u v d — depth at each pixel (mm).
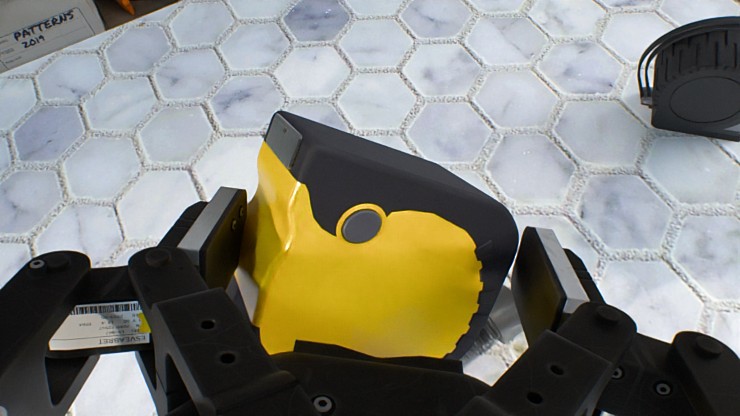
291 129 140
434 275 154
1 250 415
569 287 129
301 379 93
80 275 110
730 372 106
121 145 459
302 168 130
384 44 493
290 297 139
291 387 80
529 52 472
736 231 369
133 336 117
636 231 376
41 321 97
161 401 107
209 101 476
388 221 142
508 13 500
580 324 114
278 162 145
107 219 421
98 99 490
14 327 95
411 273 151
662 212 382
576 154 413
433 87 461
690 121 404
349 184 135
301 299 141
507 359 339
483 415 79
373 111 453
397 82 468
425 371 98
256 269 143
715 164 398
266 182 154
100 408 346
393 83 468
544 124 431
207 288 111
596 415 119
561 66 461
